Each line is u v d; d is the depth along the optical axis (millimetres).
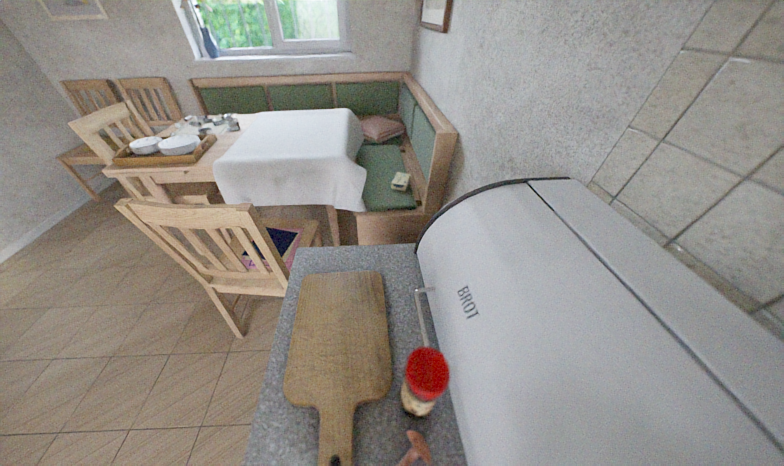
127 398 1123
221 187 1239
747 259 276
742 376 197
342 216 2064
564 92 516
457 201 445
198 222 706
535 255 314
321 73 2114
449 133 1080
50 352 1285
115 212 2180
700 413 185
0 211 1775
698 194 315
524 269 309
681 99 328
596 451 194
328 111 1758
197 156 1253
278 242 1203
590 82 457
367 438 313
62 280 1633
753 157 270
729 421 180
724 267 294
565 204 367
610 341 230
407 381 262
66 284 1608
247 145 1378
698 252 317
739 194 281
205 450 984
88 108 2178
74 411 1093
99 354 1271
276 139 1432
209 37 1936
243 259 1132
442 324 376
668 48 340
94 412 1086
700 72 309
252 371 1195
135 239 1913
